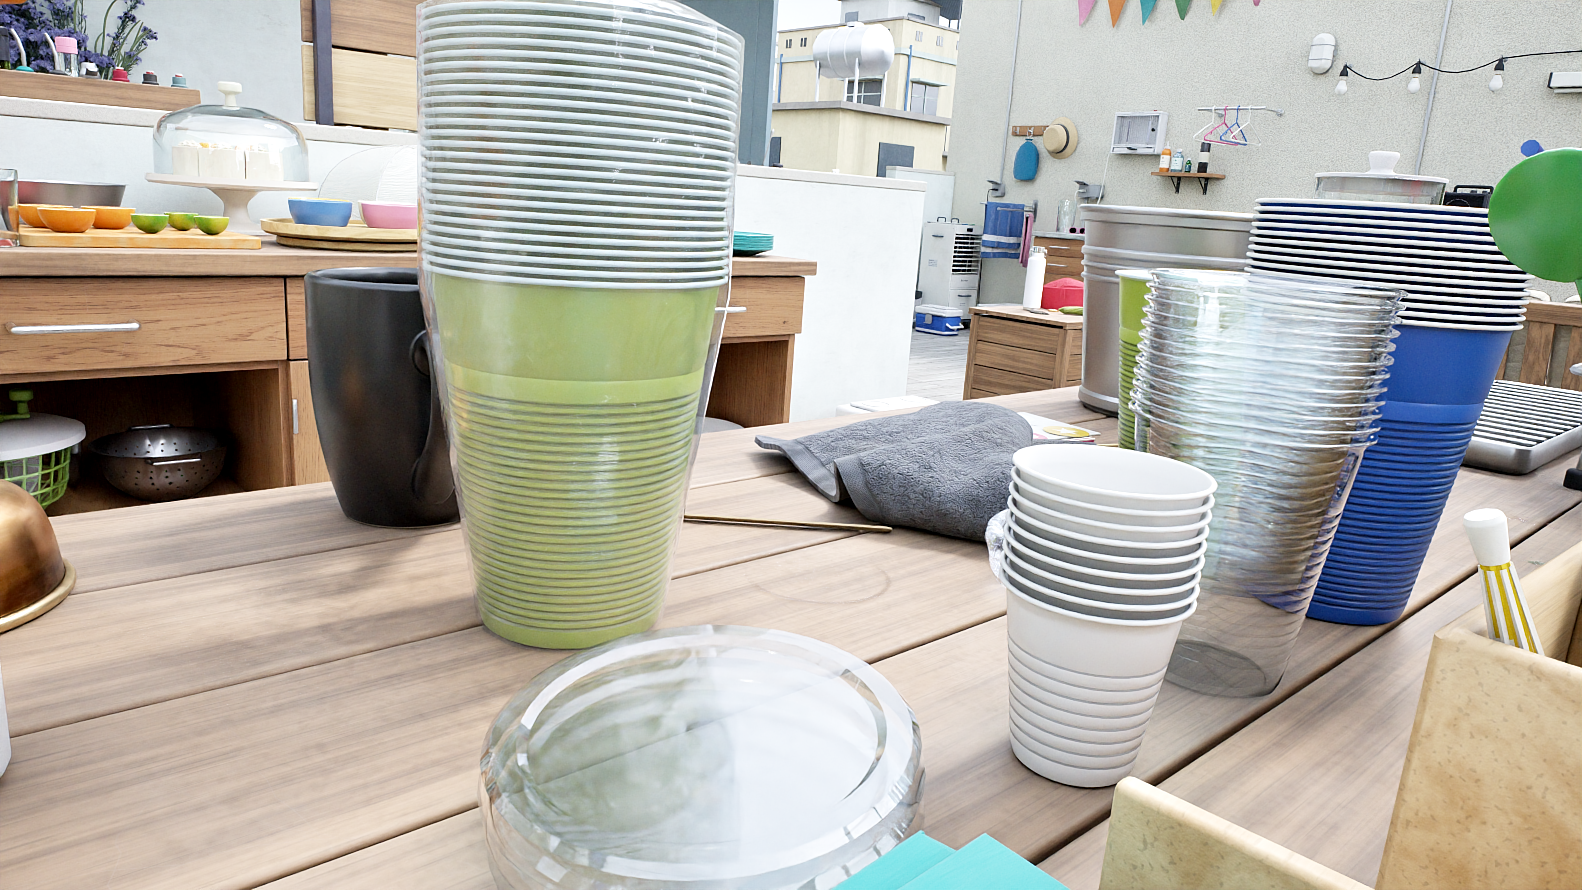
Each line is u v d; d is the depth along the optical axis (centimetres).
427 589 36.5
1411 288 34.4
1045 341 406.3
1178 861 15.2
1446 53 545.8
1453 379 35.4
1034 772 27.2
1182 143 661.5
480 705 28.7
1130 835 15.7
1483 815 16.0
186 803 23.4
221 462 161.5
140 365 131.0
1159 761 28.1
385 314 39.2
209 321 135.3
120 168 175.0
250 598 34.7
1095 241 76.4
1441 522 54.3
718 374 227.7
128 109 173.6
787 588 38.9
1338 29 584.6
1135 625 24.4
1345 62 576.1
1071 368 406.0
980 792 26.1
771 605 37.2
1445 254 33.9
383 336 39.4
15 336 121.6
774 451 59.8
